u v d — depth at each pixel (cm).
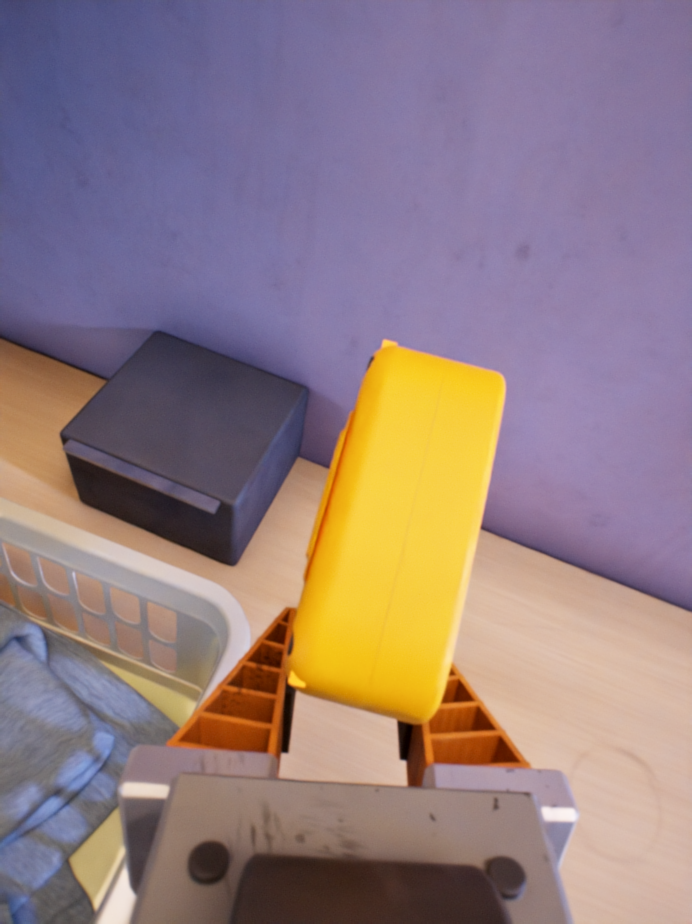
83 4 29.9
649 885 33.9
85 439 37.5
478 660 40.7
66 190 38.5
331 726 36.7
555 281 31.8
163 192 36.2
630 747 38.6
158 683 36.2
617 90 25.0
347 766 35.4
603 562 45.7
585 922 32.3
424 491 10.4
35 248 43.1
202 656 32.4
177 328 43.9
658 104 24.8
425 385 11.0
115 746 33.5
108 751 32.3
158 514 40.2
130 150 34.9
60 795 30.6
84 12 30.2
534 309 33.3
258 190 34.0
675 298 30.2
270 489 43.1
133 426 38.7
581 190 28.2
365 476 10.4
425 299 35.2
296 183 32.9
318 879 7.5
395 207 31.9
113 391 40.2
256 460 38.6
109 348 48.1
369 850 9.8
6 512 29.7
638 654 42.8
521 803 10.7
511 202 29.7
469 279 33.4
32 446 45.4
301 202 33.6
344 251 34.8
